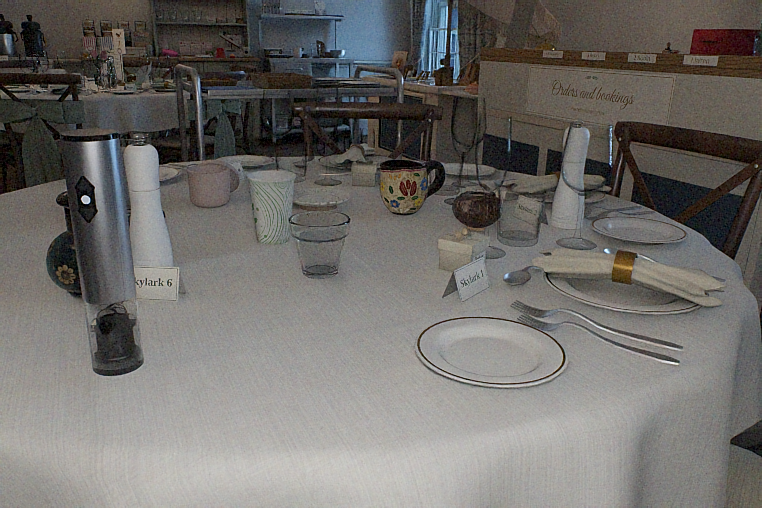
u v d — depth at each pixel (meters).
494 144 2.437
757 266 1.525
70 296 0.818
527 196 1.328
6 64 4.427
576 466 0.572
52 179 3.291
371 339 0.717
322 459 0.517
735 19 3.822
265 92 2.107
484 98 2.461
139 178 0.851
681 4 4.148
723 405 0.699
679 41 4.194
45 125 3.198
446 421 0.566
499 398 0.603
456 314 0.787
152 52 5.979
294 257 0.980
